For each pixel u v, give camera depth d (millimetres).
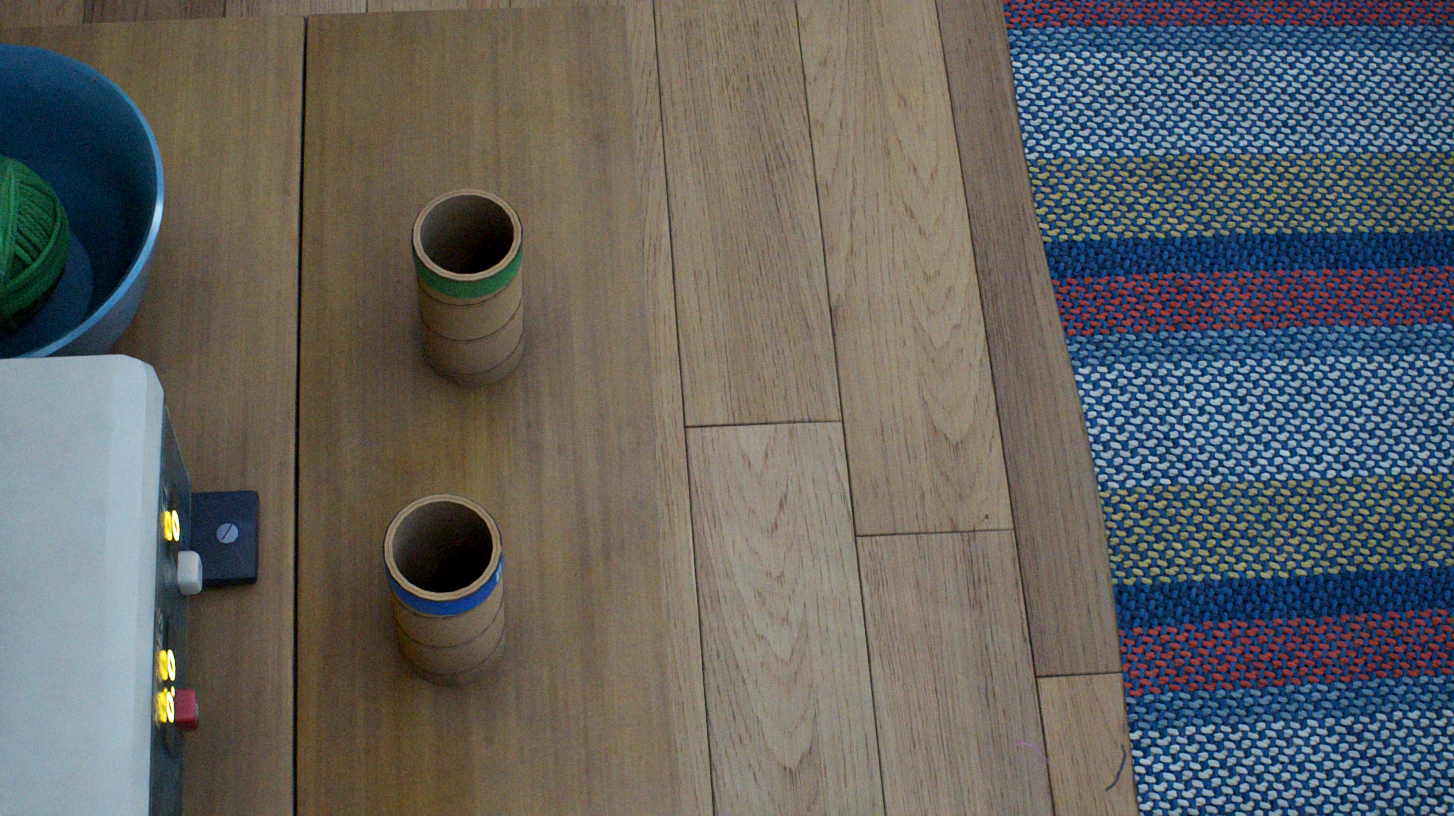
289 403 970
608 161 1037
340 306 994
